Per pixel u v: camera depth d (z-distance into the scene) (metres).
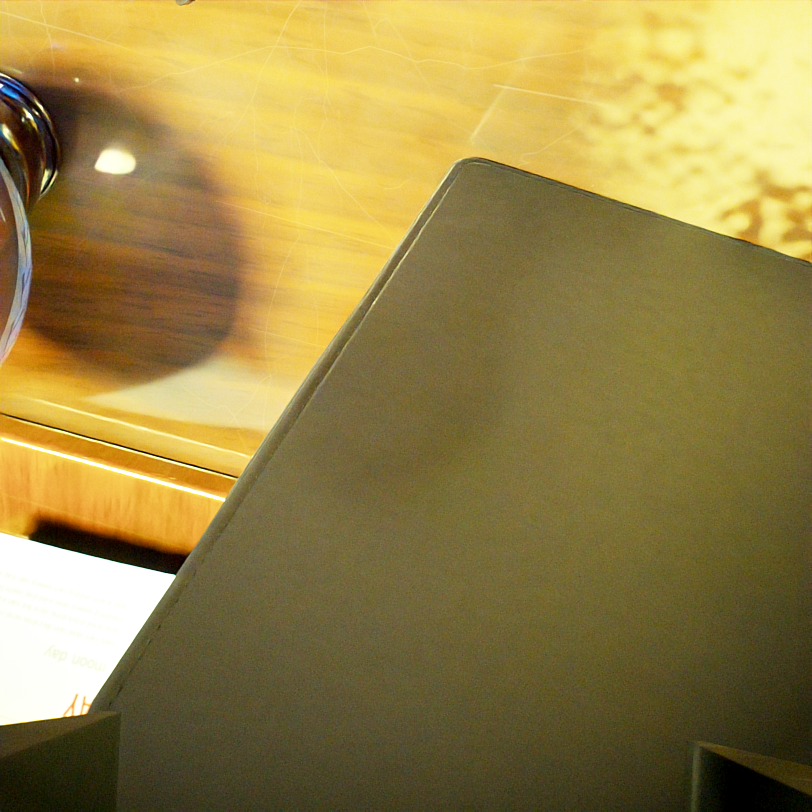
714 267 0.355
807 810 0.118
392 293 0.321
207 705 0.218
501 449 0.281
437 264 0.335
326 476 0.266
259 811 0.204
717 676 0.240
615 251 0.353
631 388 0.306
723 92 0.356
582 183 0.379
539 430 0.288
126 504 0.465
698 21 0.351
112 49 0.408
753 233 0.369
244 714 0.217
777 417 0.306
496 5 0.366
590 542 0.263
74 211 0.437
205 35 0.396
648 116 0.365
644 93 0.363
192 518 0.458
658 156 0.369
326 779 0.210
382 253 0.408
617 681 0.236
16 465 0.474
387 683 0.227
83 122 0.422
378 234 0.406
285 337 0.431
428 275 0.330
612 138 0.371
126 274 0.441
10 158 0.402
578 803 0.214
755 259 0.362
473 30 0.370
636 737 0.226
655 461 0.286
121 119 0.417
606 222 0.365
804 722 0.236
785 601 0.259
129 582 0.437
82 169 0.429
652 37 0.356
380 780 0.212
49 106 0.423
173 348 0.447
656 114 0.364
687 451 0.291
